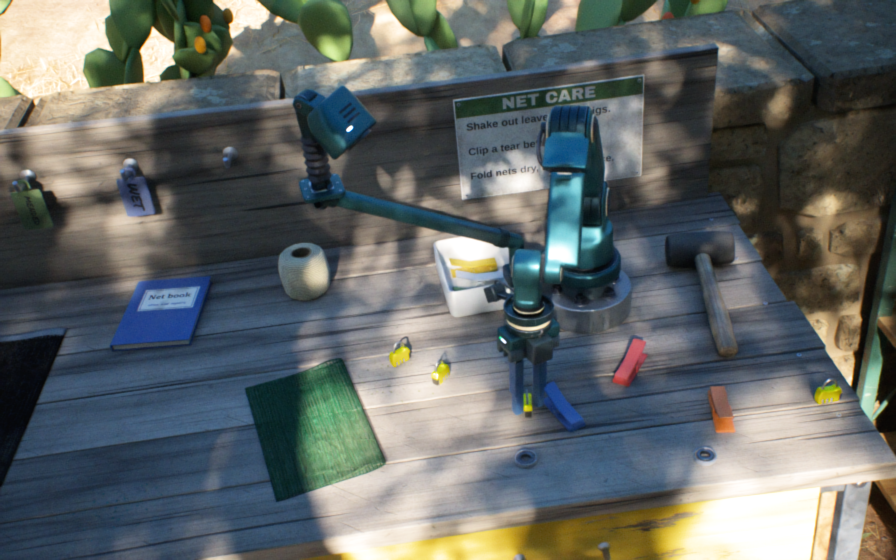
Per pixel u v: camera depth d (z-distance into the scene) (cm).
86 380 167.1
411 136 182.8
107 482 147.3
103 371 168.6
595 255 160.5
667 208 195.4
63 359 172.3
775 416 146.5
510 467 142.3
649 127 187.2
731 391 151.4
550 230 135.0
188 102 208.4
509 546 142.2
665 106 185.2
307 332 172.5
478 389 156.6
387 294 179.9
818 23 212.7
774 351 158.2
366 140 182.3
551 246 134.9
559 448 144.6
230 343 171.9
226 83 215.4
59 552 137.5
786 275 218.6
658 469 139.8
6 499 146.5
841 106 194.6
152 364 169.0
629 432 146.1
